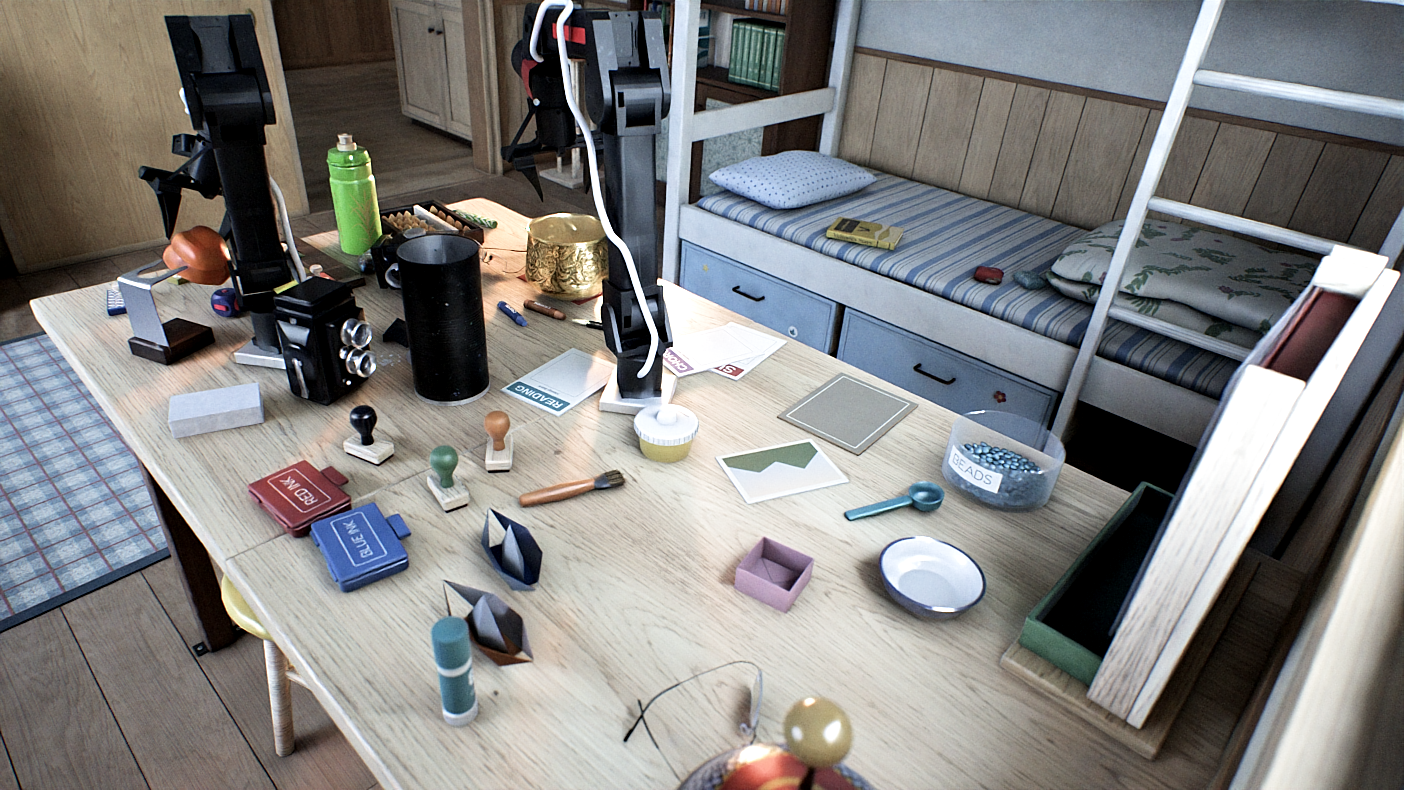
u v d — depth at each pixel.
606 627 0.770
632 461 0.994
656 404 1.071
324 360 1.024
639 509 0.918
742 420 1.083
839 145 3.535
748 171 2.887
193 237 1.163
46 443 2.180
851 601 0.815
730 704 0.704
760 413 1.100
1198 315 2.079
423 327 1.019
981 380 2.345
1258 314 1.967
